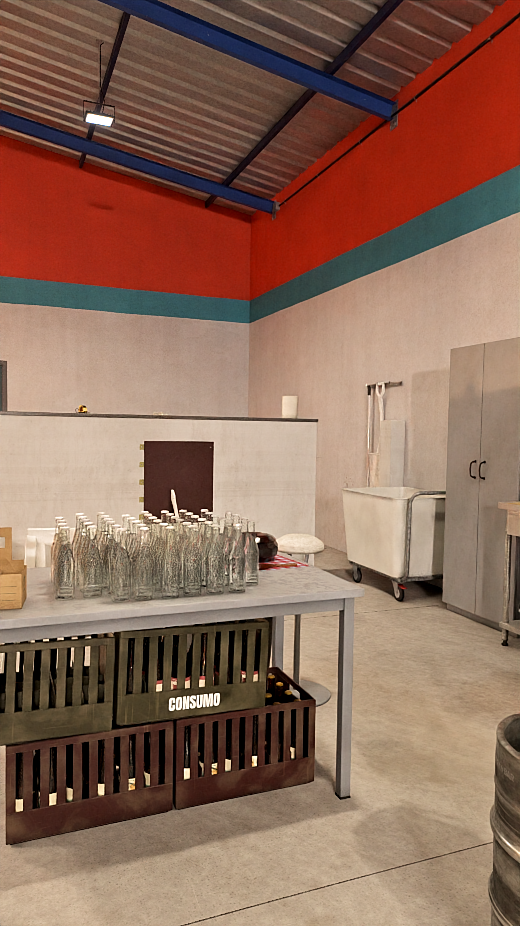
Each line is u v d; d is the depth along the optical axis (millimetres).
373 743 2767
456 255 5354
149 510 5370
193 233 9395
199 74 6382
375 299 6503
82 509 5195
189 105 6931
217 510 5609
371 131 6517
